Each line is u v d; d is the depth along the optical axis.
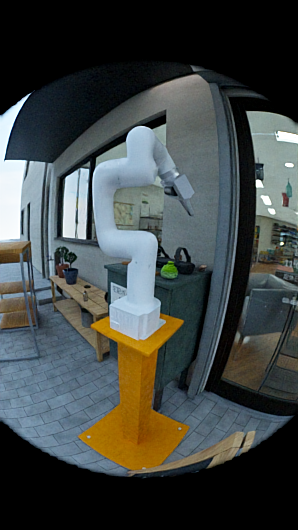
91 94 1.078
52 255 3.090
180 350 0.871
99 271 1.835
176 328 0.521
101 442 0.638
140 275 0.468
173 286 0.674
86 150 1.843
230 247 0.838
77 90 0.952
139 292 0.478
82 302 1.447
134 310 0.465
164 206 1.141
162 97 0.972
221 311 0.924
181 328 0.820
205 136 0.841
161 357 0.755
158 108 1.024
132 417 0.591
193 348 1.000
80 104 1.230
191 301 0.837
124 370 0.550
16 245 1.324
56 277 2.127
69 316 1.882
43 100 0.936
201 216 0.963
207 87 0.696
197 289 0.860
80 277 2.215
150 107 1.074
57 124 1.557
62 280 2.021
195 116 0.845
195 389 0.996
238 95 0.596
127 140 0.364
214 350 0.987
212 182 0.879
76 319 1.834
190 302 0.831
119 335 0.468
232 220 0.806
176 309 0.748
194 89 0.770
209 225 0.936
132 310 0.465
